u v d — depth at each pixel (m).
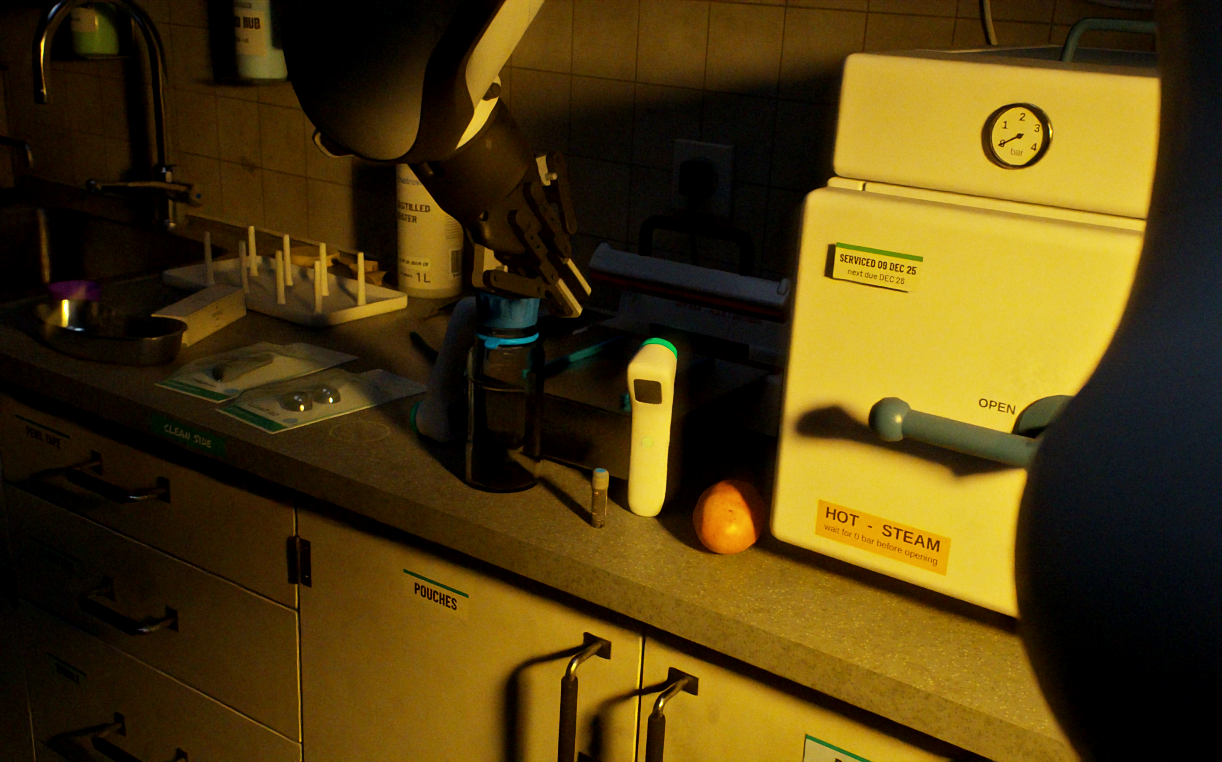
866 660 0.841
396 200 1.653
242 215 2.015
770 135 1.454
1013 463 0.763
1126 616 0.199
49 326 1.331
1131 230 0.762
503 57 0.665
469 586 1.074
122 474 1.330
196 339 1.423
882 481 0.869
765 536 1.017
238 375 1.305
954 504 0.843
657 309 1.360
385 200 1.830
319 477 1.104
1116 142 0.774
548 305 0.904
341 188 1.875
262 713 1.292
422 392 1.306
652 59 1.519
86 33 2.001
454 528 1.023
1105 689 0.206
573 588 0.964
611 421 1.077
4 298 1.538
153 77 1.917
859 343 0.853
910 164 0.850
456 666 1.108
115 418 1.258
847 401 0.869
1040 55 0.976
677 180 1.529
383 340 1.476
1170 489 0.196
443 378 1.142
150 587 1.352
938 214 0.804
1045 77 0.789
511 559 0.995
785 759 0.926
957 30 1.306
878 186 0.867
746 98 1.460
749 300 1.203
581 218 1.637
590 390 1.122
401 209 1.643
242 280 1.616
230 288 1.521
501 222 0.836
